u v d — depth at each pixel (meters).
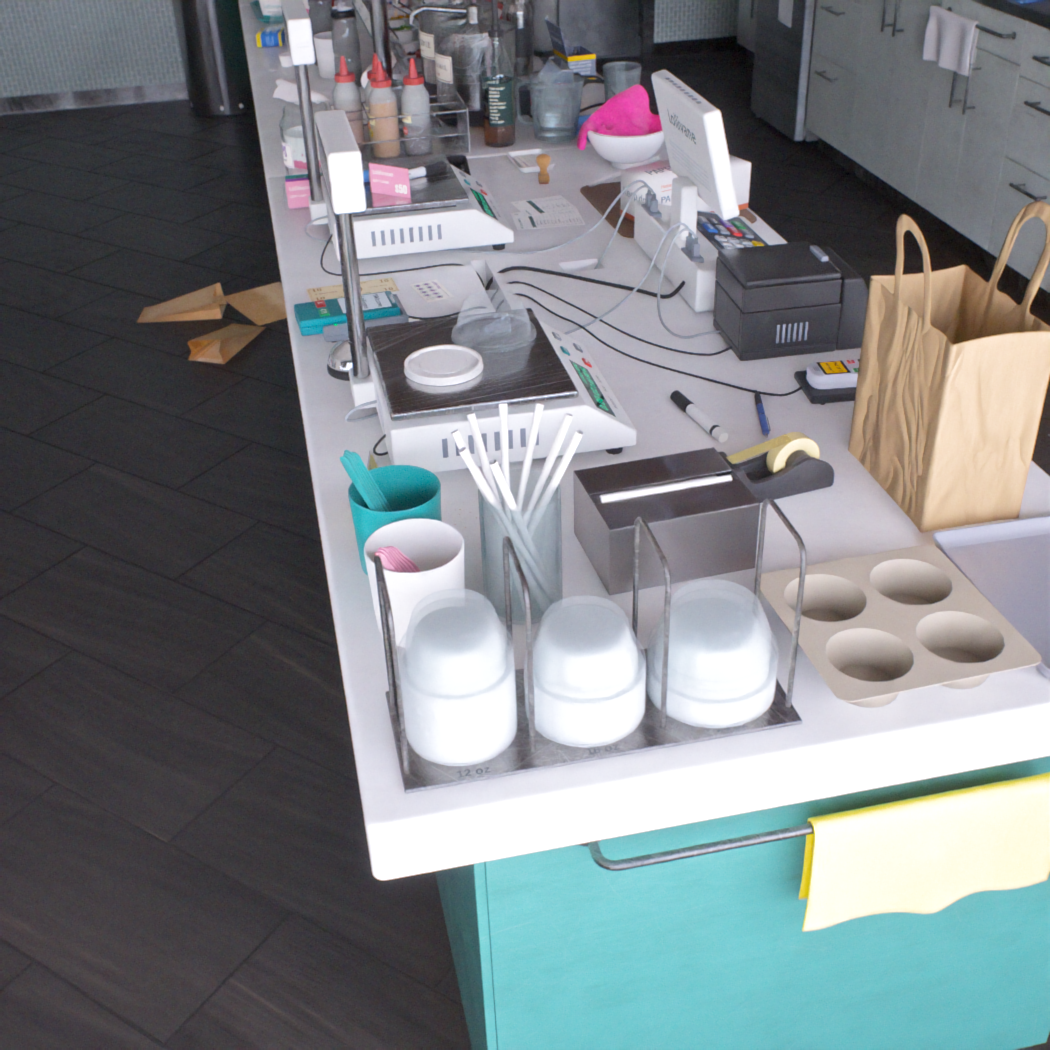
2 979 2.101
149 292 4.578
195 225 5.161
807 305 1.916
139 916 2.202
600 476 1.509
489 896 1.413
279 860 2.299
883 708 1.284
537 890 1.424
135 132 6.337
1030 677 1.317
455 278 2.279
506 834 1.208
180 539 3.203
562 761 1.223
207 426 3.707
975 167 4.376
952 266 4.542
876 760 1.264
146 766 2.516
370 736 1.273
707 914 1.511
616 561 1.436
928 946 1.642
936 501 1.530
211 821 2.385
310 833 2.352
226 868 2.287
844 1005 1.673
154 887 2.256
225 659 2.792
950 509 1.545
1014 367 1.455
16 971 2.114
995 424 1.494
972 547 1.511
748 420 1.800
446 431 1.641
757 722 1.261
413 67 2.801
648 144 2.702
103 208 5.375
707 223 2.306
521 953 1.476
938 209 4.656
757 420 1.799
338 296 2.225
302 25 2.179
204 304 4.336
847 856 1.415
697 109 1.994
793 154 5.701
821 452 1.718
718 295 2.011
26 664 2.799
